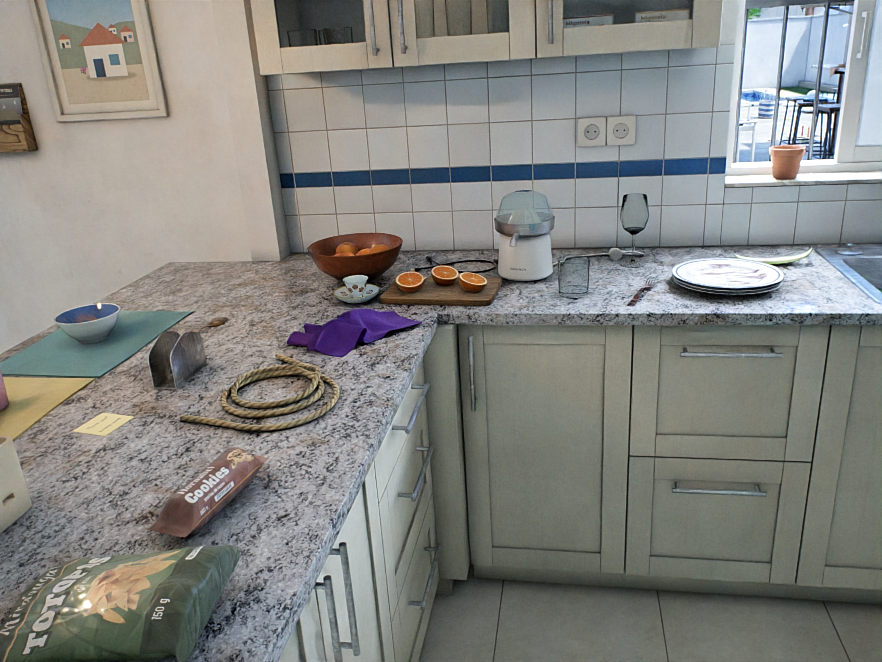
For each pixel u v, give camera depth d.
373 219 2.420
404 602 1.662
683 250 2.240
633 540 2.028
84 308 1.844
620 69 2.130
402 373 1.505
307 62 1.946
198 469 1.196
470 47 1.863
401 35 1.841
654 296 1.858
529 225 1.963
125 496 1.133
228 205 2.498
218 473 1.066
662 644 1.957
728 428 1.869
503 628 2.046
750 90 19.581
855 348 1.734
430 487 1.965
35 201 2.618
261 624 0.857
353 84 2.274
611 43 1.805
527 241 1.991
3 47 2.431
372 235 2.272
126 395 1.488
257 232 2.408
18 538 1.047
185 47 2.329
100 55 2.379
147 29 2.312
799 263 2.043
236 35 2.190
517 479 2.028
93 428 1.357
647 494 1.969
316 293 2.059
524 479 2.025
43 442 1.318
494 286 1.965
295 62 1.951
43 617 0.825
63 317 1.799
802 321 1.695
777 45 20.001
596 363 1.866
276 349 1.675
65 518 1.087
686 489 1.902
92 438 1.321
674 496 1.965
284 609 0.878
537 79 2.178
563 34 1.816
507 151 2.268
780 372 1.793
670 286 1.924
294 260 2.415
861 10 2.082
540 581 2.210
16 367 1.661
